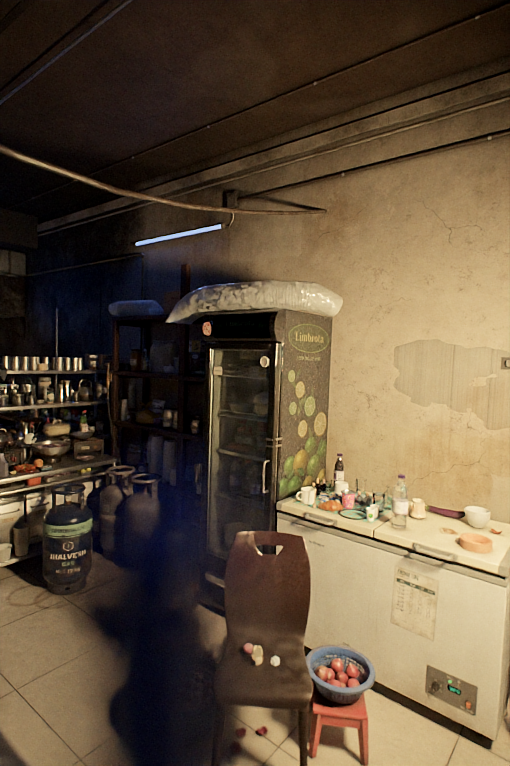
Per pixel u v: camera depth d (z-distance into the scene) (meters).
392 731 2.095
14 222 5.532
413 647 2.183
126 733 0.071
